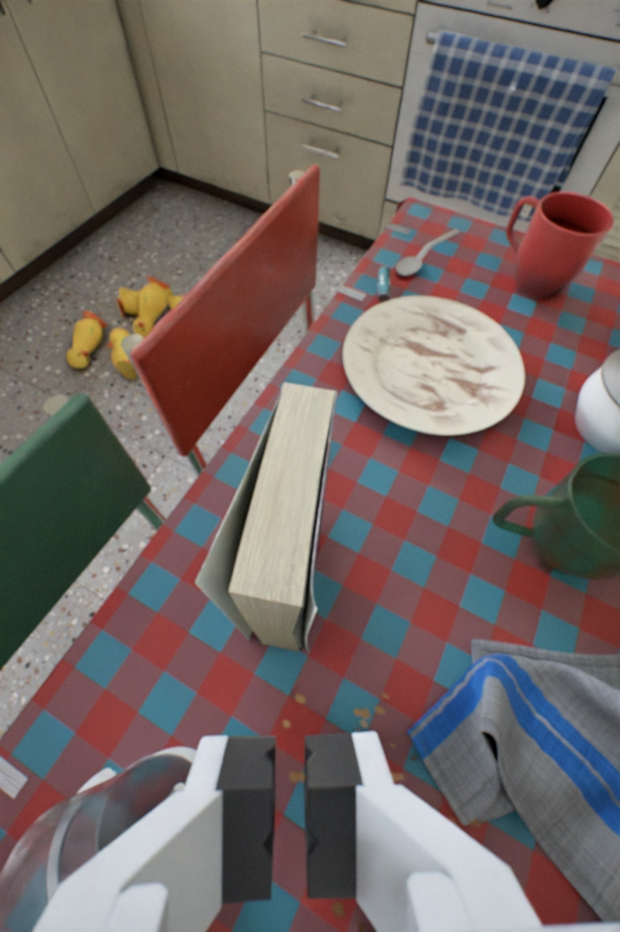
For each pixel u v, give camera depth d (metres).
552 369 0.473
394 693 0.314
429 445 0.421
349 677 0.319
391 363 0.464
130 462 0.465
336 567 0.359
